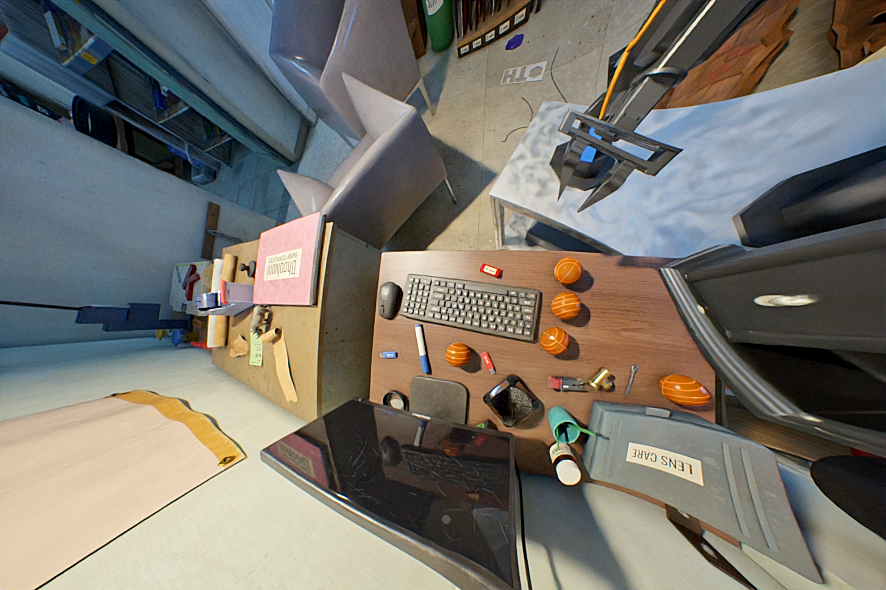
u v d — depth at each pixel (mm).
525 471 419
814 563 252
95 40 1754
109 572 245
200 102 1445
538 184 576
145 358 831
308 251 517
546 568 239
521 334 422
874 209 346
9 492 332
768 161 406
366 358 724
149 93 2308
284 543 242
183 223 1249
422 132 710
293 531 254
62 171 1024
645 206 468
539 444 414
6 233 964
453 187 1322
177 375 682
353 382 659
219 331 692
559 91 1094
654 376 343
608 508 325
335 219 776
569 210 543
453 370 492
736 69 815
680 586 258
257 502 285
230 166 2736
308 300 504
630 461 298
